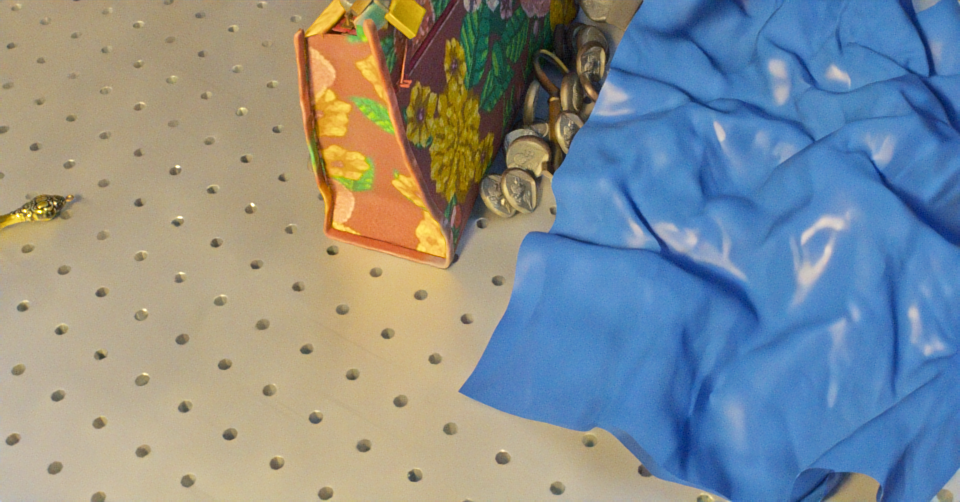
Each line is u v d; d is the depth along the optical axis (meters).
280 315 0.484
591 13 0.588
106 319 0.487
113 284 0.500
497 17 0.500
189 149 0.555
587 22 0.605
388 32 0.412
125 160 0.552
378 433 0.443
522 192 0.513
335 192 0.500
